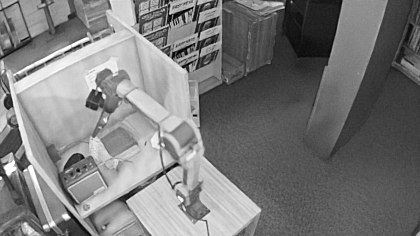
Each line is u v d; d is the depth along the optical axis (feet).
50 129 3.833
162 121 2.531
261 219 6.595
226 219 3.438
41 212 3.423
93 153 3.561
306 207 6.740
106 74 2.979
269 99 9.282
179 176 3.863
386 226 6.168
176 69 3.303
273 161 7.696
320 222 6.442
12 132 7.350
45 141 3.882
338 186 7.079
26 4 11.618
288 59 10.759
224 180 3.811
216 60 9.294
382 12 4.297
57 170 3.865
